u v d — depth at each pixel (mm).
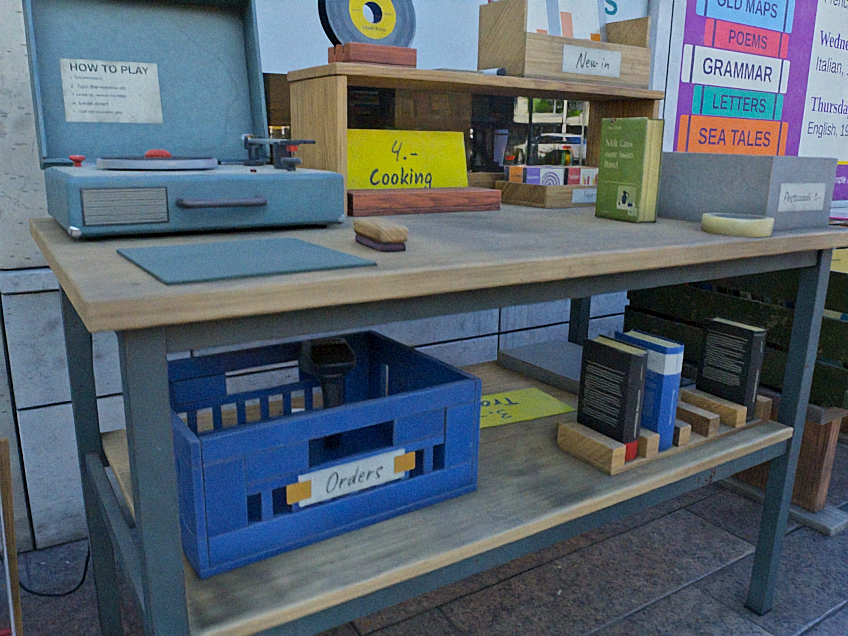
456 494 982
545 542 958
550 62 1321
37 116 1026
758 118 2962
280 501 939
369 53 1159
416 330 1928
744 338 1218
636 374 1045
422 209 1225
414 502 941
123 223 839
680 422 1149
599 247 875
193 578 788
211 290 594
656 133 1130
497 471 1065
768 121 3005
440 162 1353
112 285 597
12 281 1360
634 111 1515
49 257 797
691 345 1626
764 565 1332
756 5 2795
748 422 1245
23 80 1316
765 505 1317
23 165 1348
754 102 2923
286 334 680
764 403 1250
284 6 1793
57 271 726
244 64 1245
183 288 590
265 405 1107
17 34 1293
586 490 1011
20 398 1427
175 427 784
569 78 1355
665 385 1090
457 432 957
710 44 2696
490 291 806
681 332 1646
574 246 879
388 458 901
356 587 787
